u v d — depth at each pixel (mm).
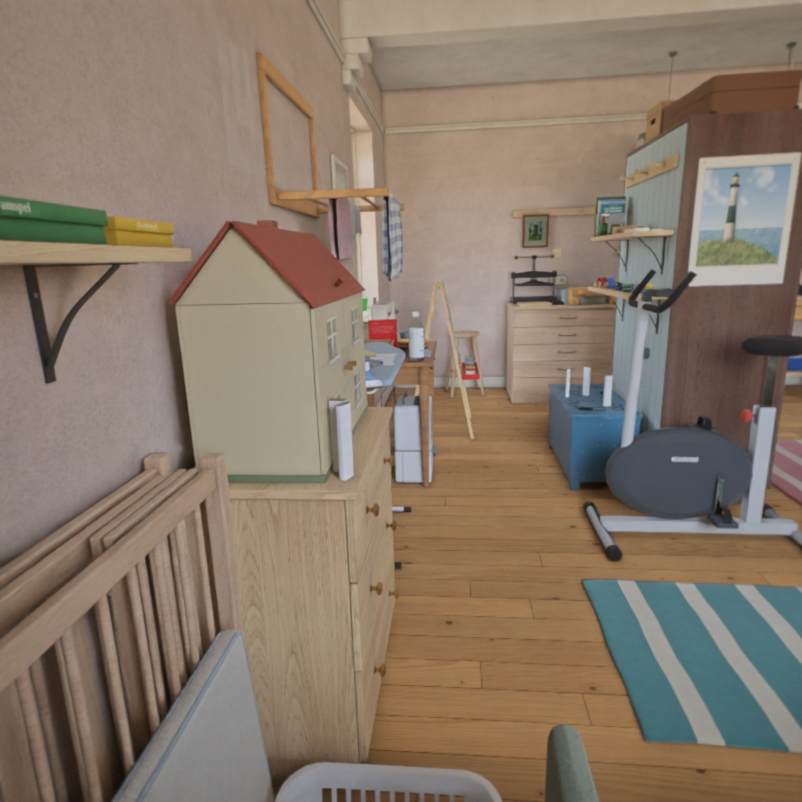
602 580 2271
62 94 975
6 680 625
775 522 2556
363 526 1378
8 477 850
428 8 3268
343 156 3407
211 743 1008
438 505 3026
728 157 2552
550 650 1894
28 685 663
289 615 1326
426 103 5168
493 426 4413
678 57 4580
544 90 5057
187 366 1237
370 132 4575
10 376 855
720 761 1474
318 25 2808
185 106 1414
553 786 793
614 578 2301
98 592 782
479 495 3138
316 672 1358
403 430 3248
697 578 2288
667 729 1561
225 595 1226
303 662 1355
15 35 875
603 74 4931
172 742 902
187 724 944
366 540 1422
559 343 4904
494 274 5484
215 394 1247
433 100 5157
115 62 1127
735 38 4226
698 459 2471
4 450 843
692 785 1411
